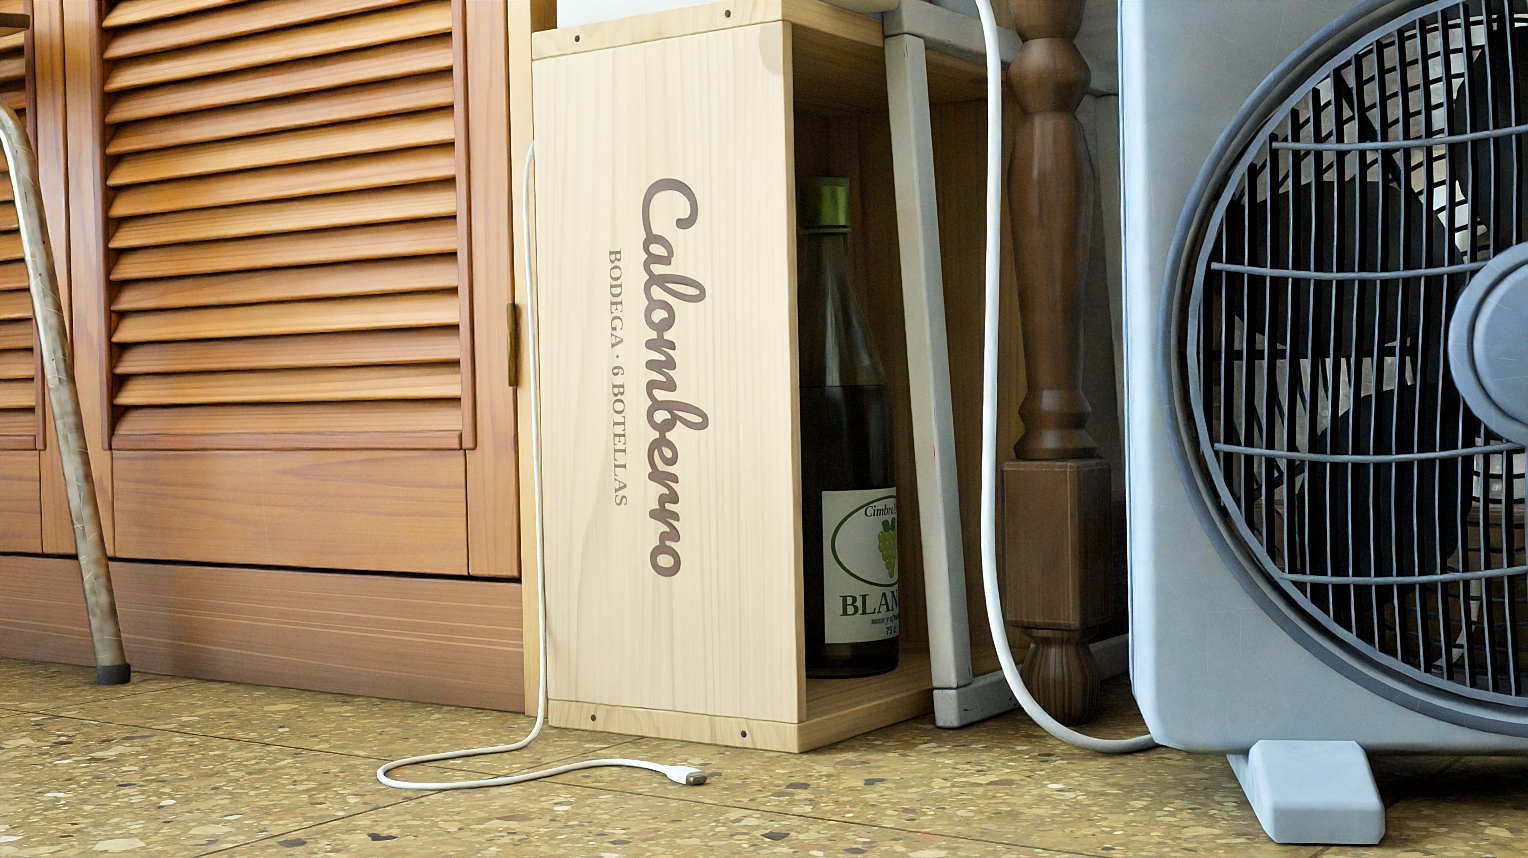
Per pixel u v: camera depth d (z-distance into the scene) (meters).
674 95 0.995
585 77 1.030
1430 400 0.848
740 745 0.982
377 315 1.166
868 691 1.061
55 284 1.271
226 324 1.249
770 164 0.960
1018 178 1.018
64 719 1.121
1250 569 0.813
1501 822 0.782
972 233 1.233
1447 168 0.796
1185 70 0.809
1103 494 1.029
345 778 0.926
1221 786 0.863
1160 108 0.811
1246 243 0.808
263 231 1.220
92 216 1.321
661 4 1.027
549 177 1.047
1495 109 0.800
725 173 0.977
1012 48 1.132
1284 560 0.899
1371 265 0.854
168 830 0.821
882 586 1.114
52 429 1.355
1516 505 0.998
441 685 1.141
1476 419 0.802
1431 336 0.867
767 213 0.962
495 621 1.113
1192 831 0.777
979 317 1.232
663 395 1.005
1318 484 0.854
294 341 1.218
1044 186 1.010
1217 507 0.821
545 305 1.052
